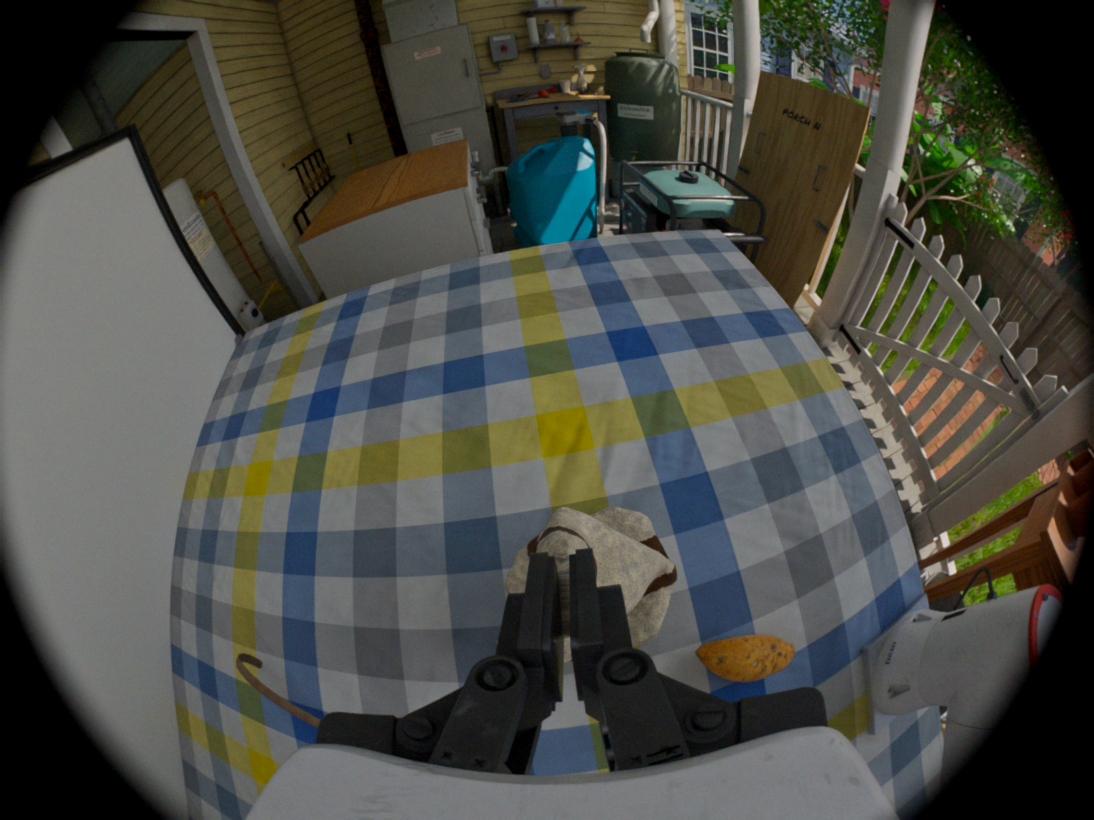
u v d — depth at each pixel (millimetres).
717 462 403
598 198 2468
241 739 181
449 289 670
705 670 263
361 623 328
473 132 1828
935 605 479
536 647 64
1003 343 326
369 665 296
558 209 1692
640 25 1505
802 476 369
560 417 469
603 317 571
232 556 377
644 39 1435
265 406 555
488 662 63
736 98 1277
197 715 178
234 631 301
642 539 348
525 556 337
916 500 847
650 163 1480
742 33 866
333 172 2202
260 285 1812
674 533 362
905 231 683
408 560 375
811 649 240
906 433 898
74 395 179
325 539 395
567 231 1817
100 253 208
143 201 293
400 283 713
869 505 320
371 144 2111
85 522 162
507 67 1814
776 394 446
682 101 1898
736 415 437
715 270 625
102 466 234
